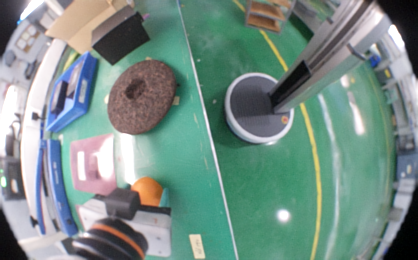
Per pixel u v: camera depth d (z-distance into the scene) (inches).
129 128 9.22
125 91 9.79
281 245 32.22
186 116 9.98
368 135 34.03
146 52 11.57
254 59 44.94
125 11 7.99
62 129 11.34
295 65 17.24
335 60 8.45
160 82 9.57
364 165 32.00
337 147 36.38
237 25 49.07
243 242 34.31
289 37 46.49
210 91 43.79
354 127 36.36
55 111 10.32
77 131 10.87
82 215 2.97
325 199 33.46
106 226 2.68
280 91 29.51
